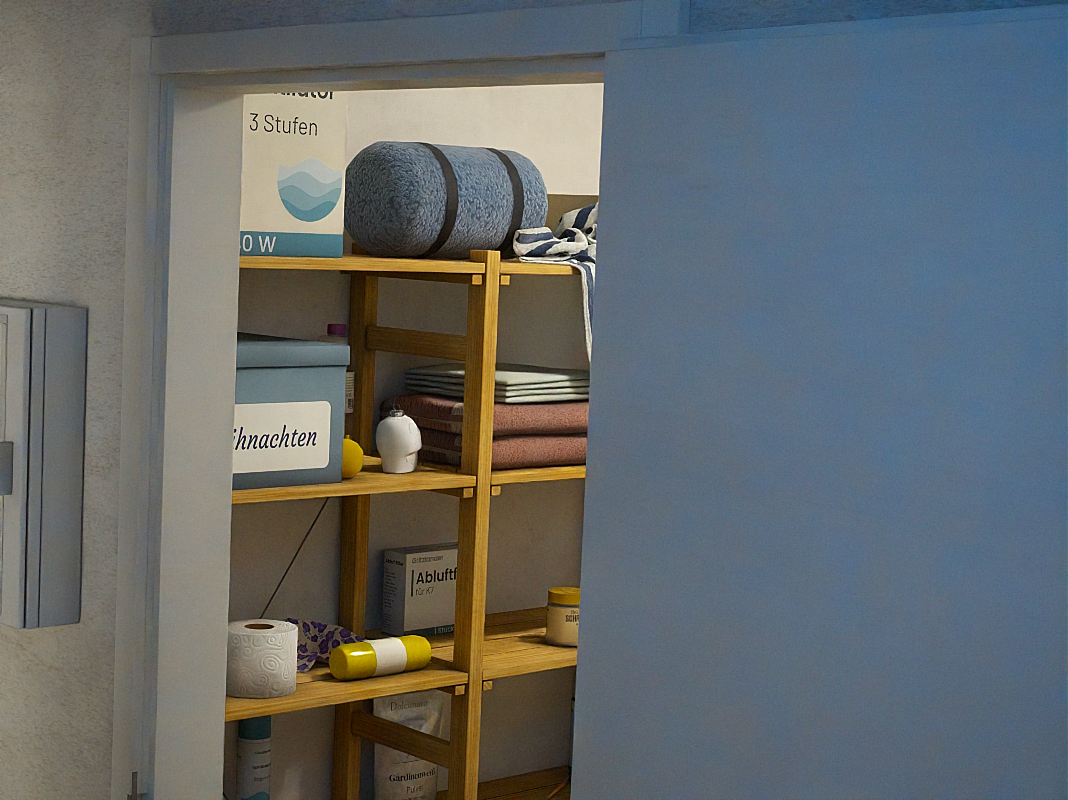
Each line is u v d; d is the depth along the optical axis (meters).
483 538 3.191
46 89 2.670
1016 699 1.405
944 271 1.455
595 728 1.809
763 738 1.623
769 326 1.611
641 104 1.742
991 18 1.449
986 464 1.425
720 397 1.661
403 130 3.475
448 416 3.292
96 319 2.588
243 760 3.261
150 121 2.454
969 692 1.441
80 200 2.611
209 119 2.495
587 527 1.815
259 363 2.894
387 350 3.343
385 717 3.476
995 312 1.416
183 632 2.540
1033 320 1.388
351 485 3.004
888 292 1.502
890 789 1.507
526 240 3.323
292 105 2.966
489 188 3.252
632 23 1.831
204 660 2.566
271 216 2.958
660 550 1.729
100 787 2.611
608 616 1.791
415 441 3.165
